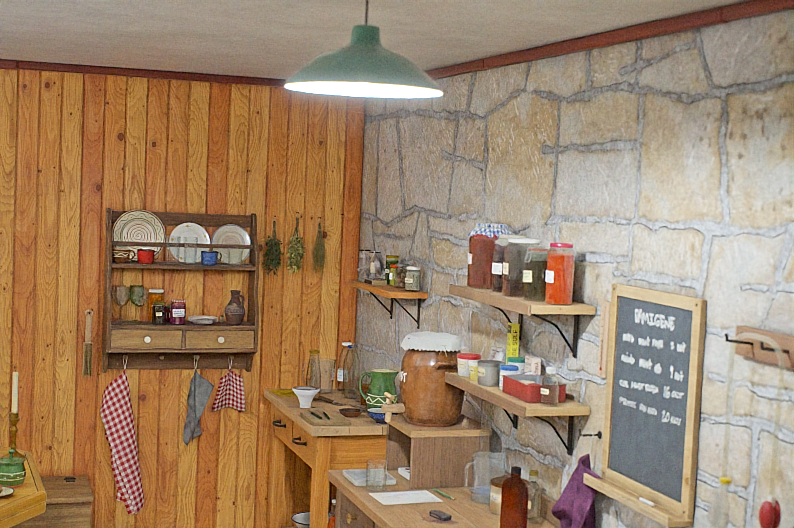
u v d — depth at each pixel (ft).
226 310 18.490
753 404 9.457
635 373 11.082
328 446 16.320
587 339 12.092
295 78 8.393
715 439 9.930
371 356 18.777
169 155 18.442
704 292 10.139
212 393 18.926
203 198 18.653
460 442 13.894
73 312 18.181
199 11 11.541
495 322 14.262
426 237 16.557
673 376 10.472
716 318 9.957
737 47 9.764
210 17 11.939
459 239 15.398
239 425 19.105
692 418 10.130
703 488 10.087
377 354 18.514
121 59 16.759
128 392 18.309
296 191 19.097
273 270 19.079
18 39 14.762
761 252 9.395
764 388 9.332
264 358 19.141
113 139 18.171
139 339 17.913
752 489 9.443
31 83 17.750
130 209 18.328
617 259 11.553
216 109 18.613
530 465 13.264
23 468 13.578
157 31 13.301
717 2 9.657
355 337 19.591
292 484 19.440
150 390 18.626
